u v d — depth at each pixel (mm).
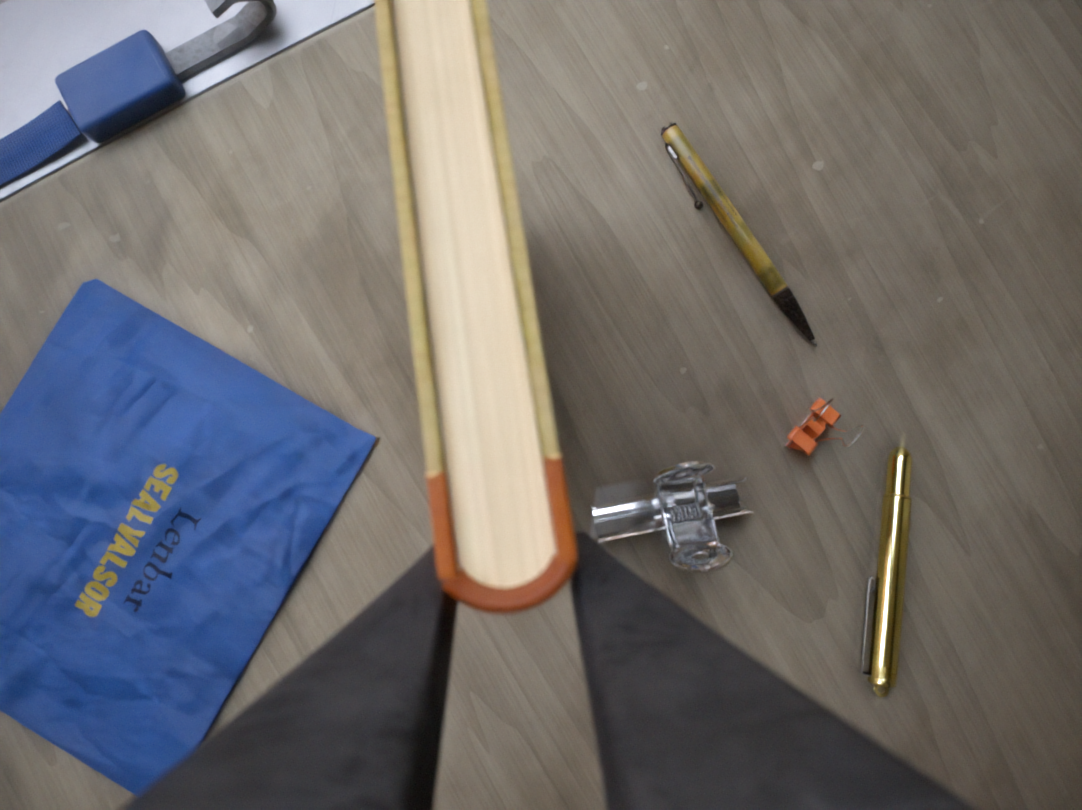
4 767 324
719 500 339
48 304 347
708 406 348
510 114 361
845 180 361
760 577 340
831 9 371
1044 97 368
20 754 325
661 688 96
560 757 329
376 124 360
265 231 353
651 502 334
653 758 83
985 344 353
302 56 363
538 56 365
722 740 85
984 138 365
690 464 280
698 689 96
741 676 98
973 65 369
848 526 343
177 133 357
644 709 92
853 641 337
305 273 351
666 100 364
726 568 340
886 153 363
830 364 351
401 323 349
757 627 337
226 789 81
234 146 357
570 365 349
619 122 362
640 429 346
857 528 343
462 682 332
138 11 362
